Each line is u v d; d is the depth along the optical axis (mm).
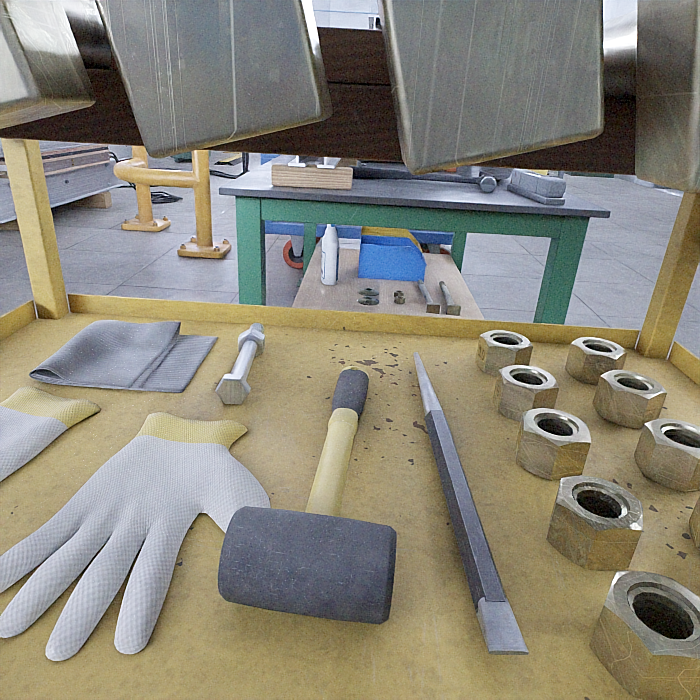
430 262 2177
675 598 304
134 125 233
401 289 1830
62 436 478
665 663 272
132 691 277
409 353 680
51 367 556
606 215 993
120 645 295
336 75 222
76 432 485
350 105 226
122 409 524
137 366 597
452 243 2279
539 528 403
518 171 1144
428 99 151
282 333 717
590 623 329
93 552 353
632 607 298
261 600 302
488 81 149
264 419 521
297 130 231
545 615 333
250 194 1005
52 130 236
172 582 340
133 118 232
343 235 2431
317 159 1131
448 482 422
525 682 292
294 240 2515
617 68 212
